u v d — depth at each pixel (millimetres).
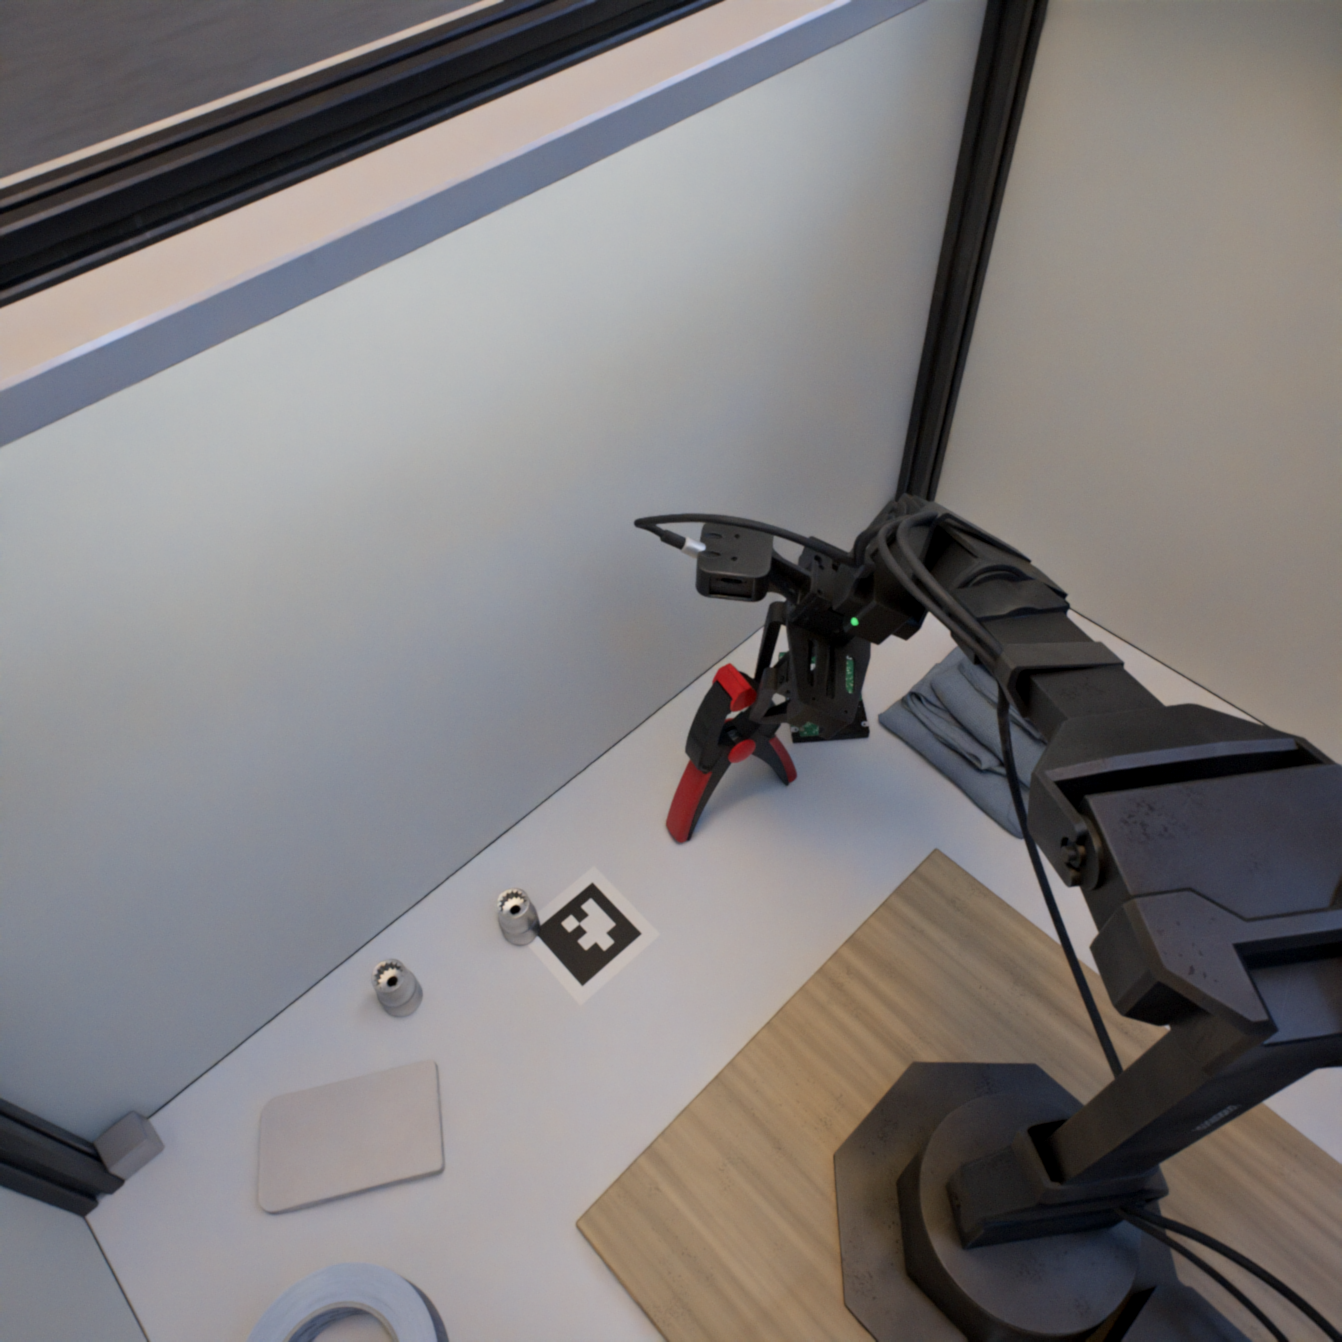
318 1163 696
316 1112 717
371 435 528
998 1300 562
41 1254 599
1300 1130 695
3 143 535
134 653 501
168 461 457
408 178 316
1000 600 496
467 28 431
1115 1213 540
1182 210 700
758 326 711
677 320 647
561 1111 720
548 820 866
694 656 925
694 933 798
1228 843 330
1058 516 934
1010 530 988
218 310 286
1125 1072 396
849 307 780
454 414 560
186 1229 685
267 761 610
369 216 303
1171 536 857
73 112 548
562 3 441
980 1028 732
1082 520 916
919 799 864
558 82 355
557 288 561
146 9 543
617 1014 761
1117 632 962
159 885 605
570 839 854
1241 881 322
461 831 811
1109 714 395
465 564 635
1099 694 419
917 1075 705
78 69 539
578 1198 686
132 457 444
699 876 828
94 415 423
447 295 512
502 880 833
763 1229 659
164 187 365
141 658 506
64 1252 628
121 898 589
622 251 580
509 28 426
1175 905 314
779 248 679
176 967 658
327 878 719
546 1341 637
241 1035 754
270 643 559
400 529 579
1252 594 832
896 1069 717
